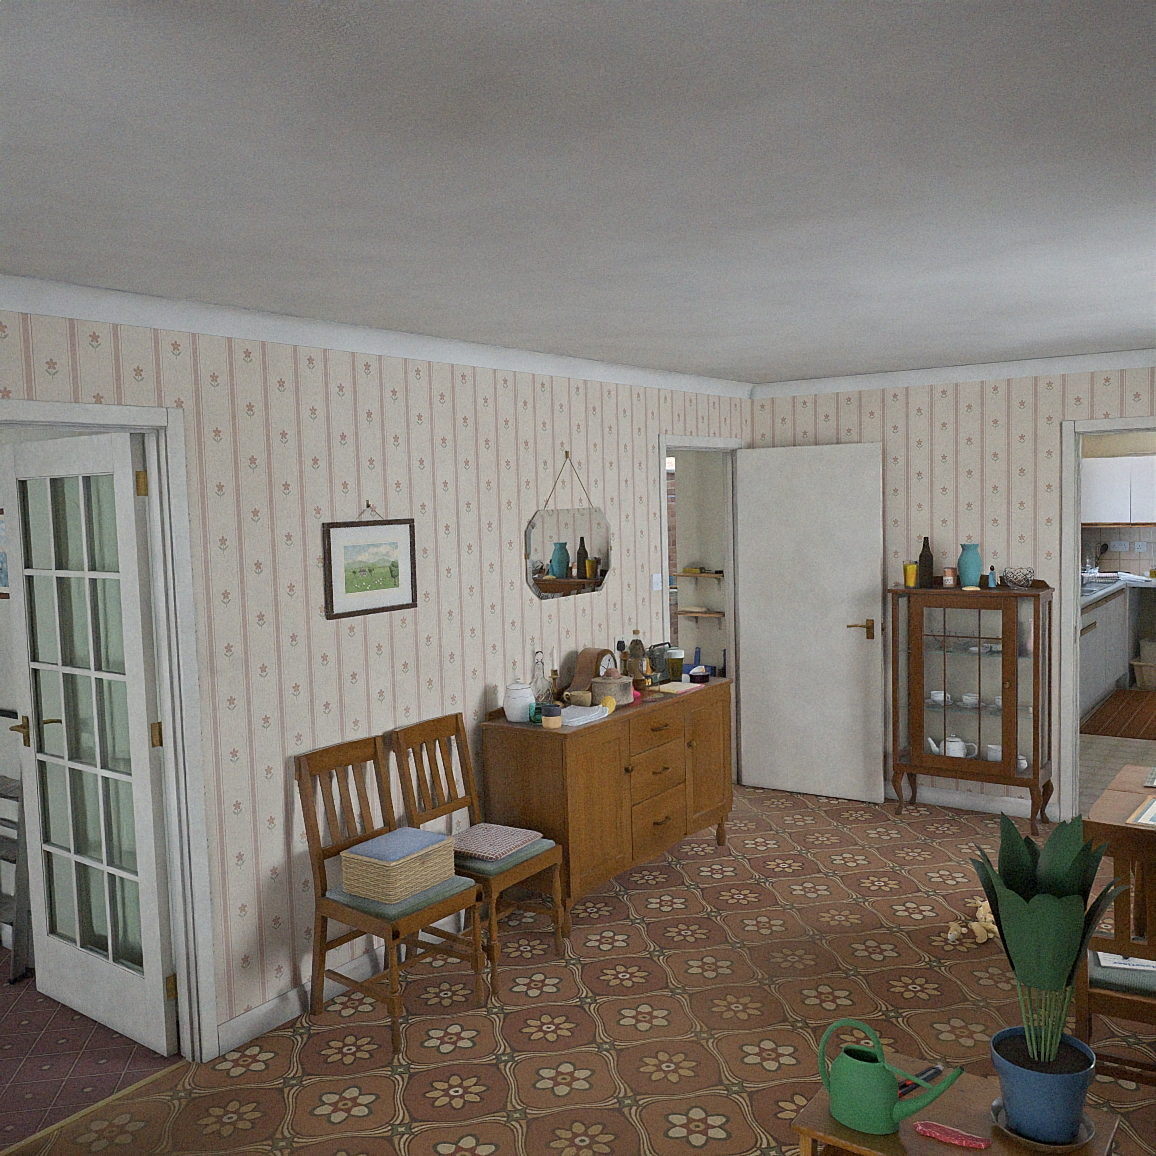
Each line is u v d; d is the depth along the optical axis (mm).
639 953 4189
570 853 4295
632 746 4650
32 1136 3077
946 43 1523
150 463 3356
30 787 3900
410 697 4196
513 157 1981
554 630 4945
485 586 4545
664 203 2327
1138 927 3683
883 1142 2109
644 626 5574
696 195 2271
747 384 6330
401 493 4132
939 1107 2221
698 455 6712
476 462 4481
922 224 2581
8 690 4270
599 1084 3269
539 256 2810
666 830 4898
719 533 6671
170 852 3460
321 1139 3028
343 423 3888
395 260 2809
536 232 2552
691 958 4131
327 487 3834
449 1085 3287
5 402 2900
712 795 5249
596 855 4447
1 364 2903
